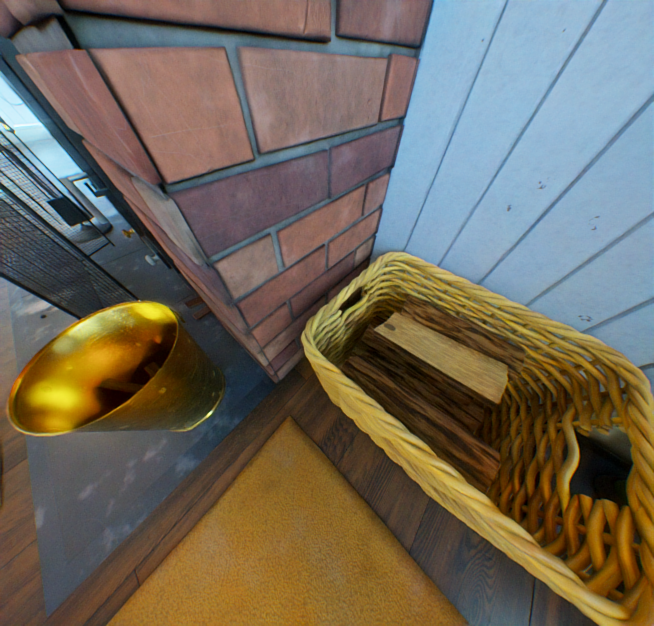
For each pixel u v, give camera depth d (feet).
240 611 1.065
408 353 1.248
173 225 0.550
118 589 1.119
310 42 0.582
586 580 0.651
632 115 0.748
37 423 0.879
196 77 0.435
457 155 1.135
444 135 1.124
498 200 1.130
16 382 0.932
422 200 1.402
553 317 1.281
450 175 1.210
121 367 1.398
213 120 0.495
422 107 1.117
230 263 0.756
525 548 0.605
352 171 1.007
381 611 1.067
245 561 1.172
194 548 1.203
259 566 1.161
